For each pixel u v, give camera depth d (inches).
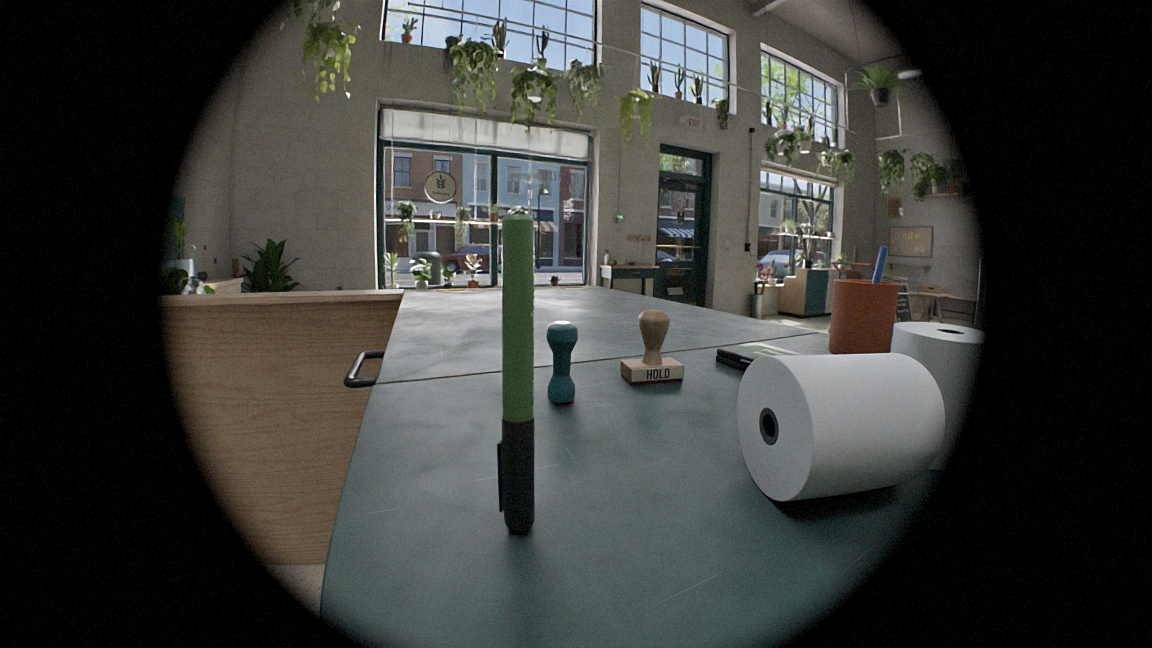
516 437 5.51
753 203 224.24
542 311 28.56
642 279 195.97
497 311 28.15
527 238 5.23
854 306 15.75
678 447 8.74
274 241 128.39
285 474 37.18
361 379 14.12
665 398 11.80
